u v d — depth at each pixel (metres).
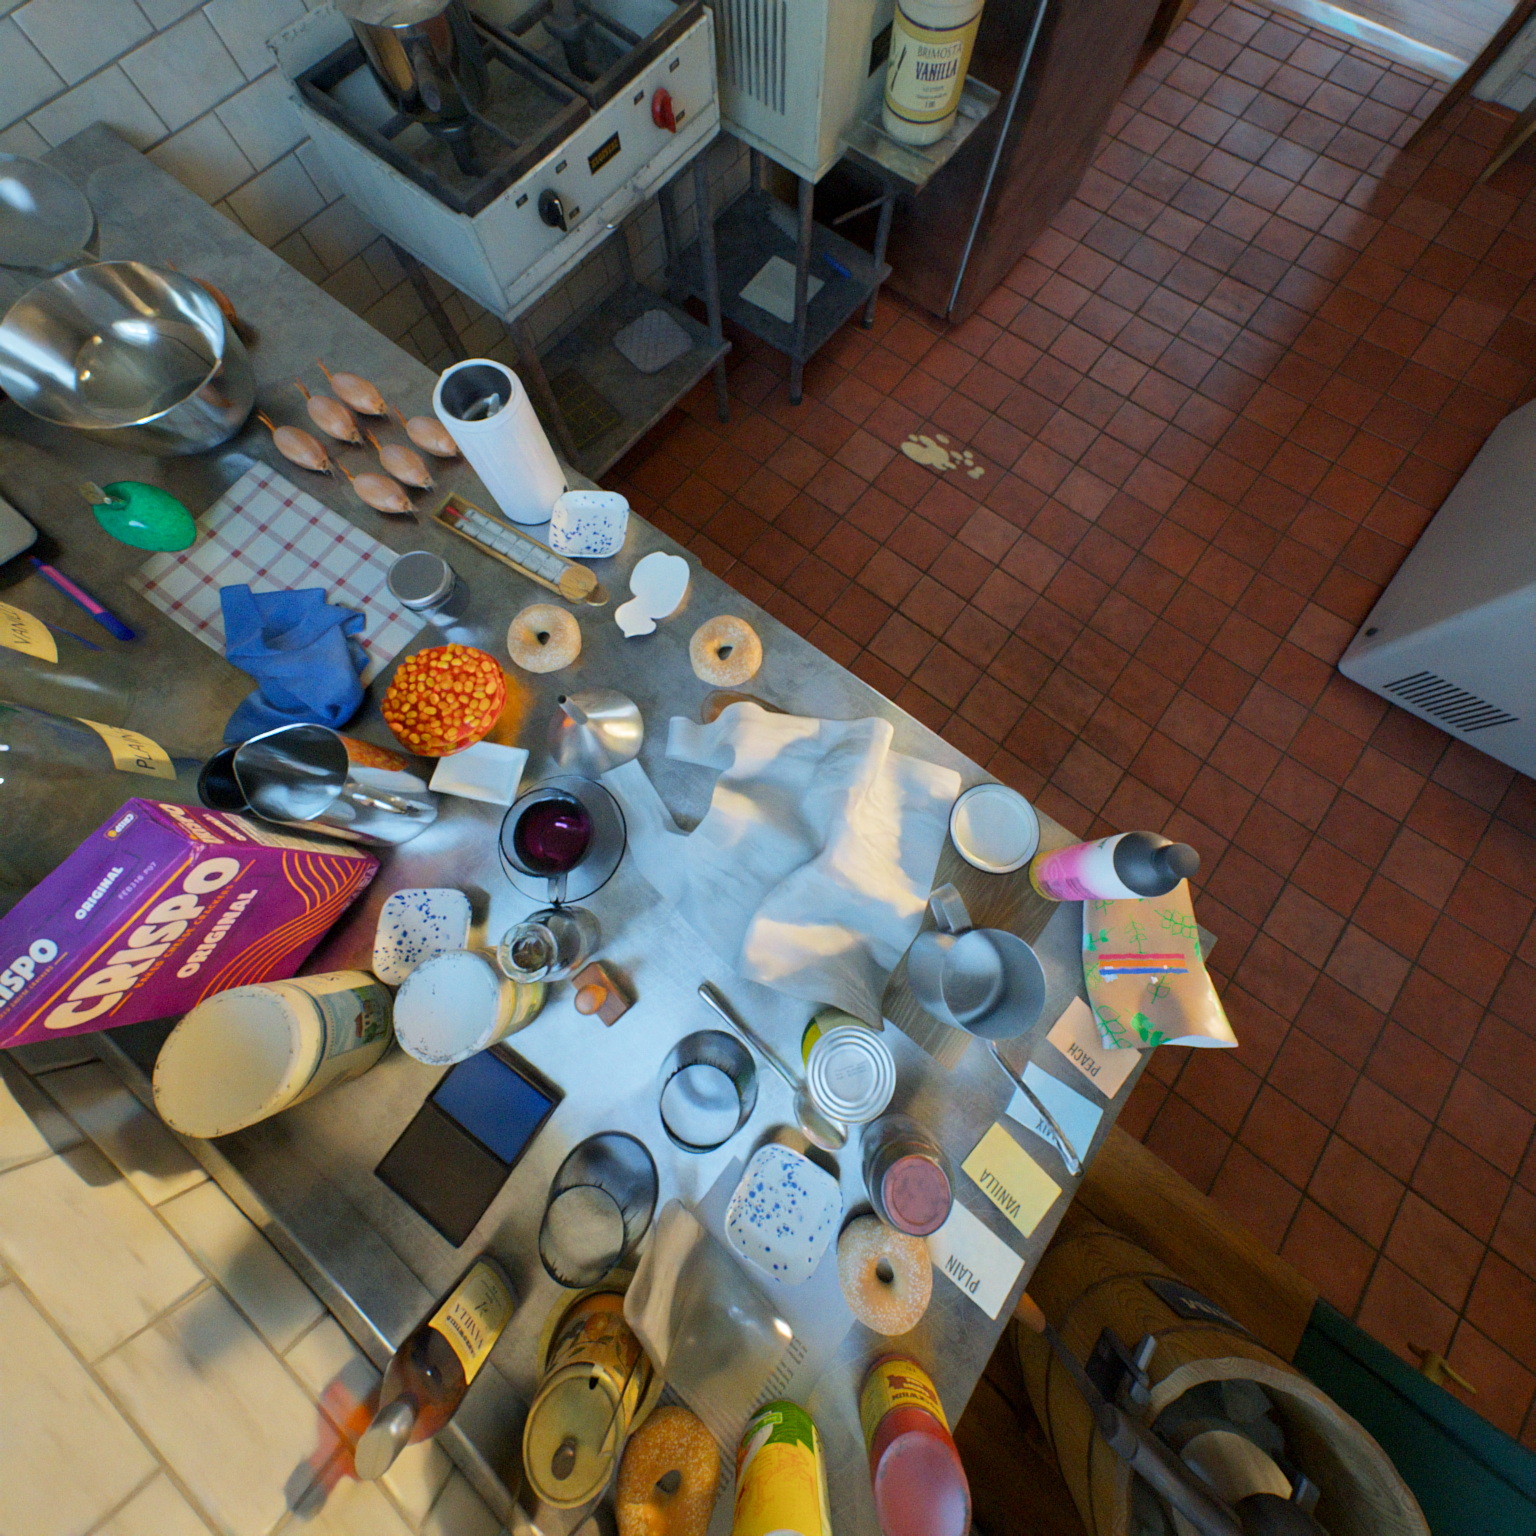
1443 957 1.465
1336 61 2.254
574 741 0.626
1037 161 1.632
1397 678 1.529
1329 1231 1.321
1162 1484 0.573
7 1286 0.387
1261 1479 0.655
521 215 0.988
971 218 1.669
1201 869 1.517
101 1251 0.429
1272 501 1.799
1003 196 1.591
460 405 0.636
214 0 0.940
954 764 0.662
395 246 1.176
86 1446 0.355
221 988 0.529
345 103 1.039
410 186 0.955
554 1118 0.571
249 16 0.971
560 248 1.068
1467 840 1.537
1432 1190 1.342
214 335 0.770
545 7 1.031
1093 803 1.561
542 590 0.718
